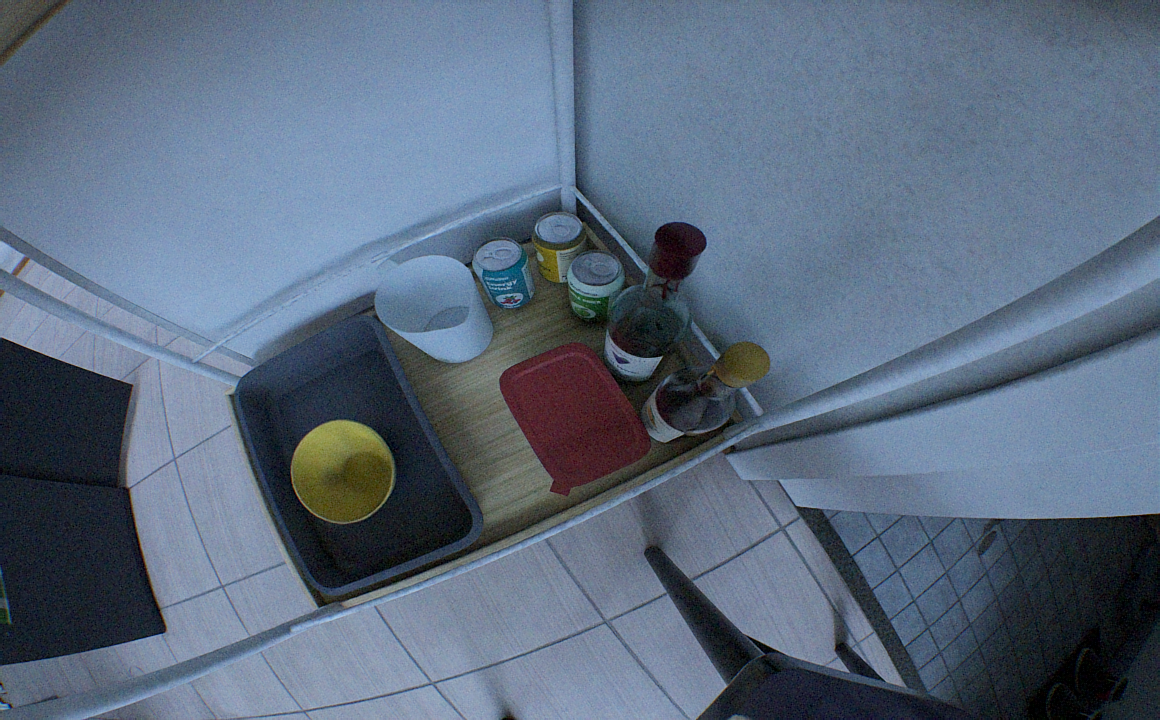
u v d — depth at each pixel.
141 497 0.600
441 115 0.340
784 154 0.238
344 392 0.520
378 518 0.468
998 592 0.575
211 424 0.668
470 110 0.350
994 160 0.120
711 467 0.675
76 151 0.128
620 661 0.562
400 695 0.518
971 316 0.182
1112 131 0.058
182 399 0.682
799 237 0.279
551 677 0.549
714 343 0.513
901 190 0.179
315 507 0.413
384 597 0.323
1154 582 0.432
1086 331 0.116
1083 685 0.372
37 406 0.371
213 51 0.150
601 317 0.535
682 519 0.646
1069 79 0.059
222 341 0.403
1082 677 0.390
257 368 0.468
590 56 0.333
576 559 0.622
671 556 0.625
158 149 0.191
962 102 0.113
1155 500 0.101
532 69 0.330
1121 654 0.396
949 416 0.218
